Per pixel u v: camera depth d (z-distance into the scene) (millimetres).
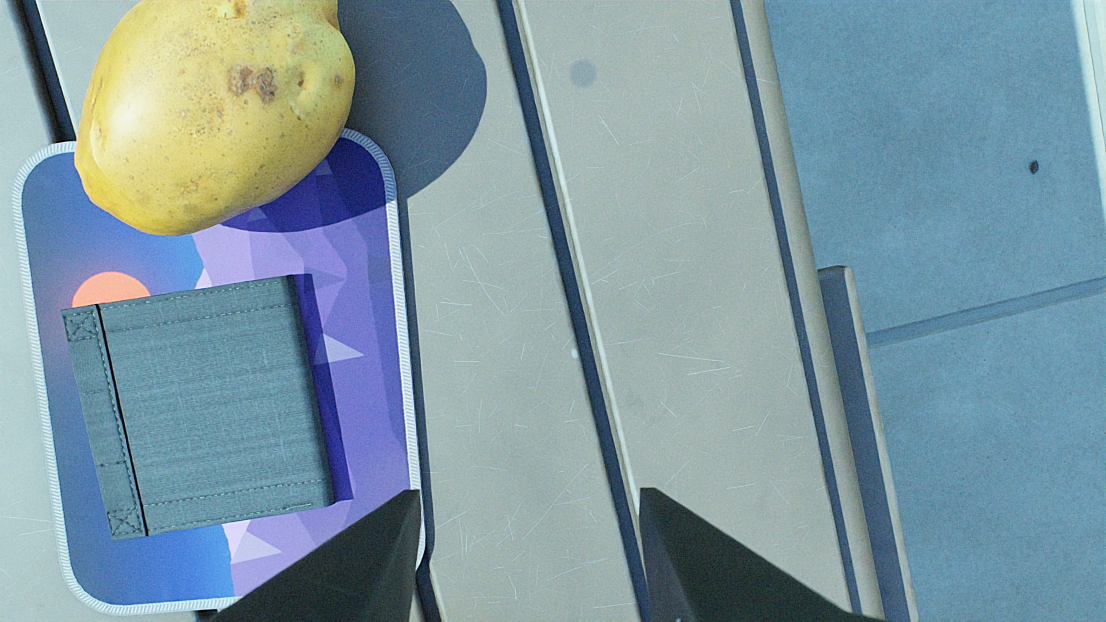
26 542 351
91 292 336
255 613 87
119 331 330
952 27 897
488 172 342
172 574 351
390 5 333
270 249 338
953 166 914
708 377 356
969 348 938
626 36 338
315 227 337
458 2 334
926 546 962
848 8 890
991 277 930
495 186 343
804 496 364
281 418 336
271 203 336
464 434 354
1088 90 911
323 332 342
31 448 346
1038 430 952
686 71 341
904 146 909
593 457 357
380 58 335
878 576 404
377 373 345
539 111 348
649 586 119
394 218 338
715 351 355
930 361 937
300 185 335
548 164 351
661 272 350
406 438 349
